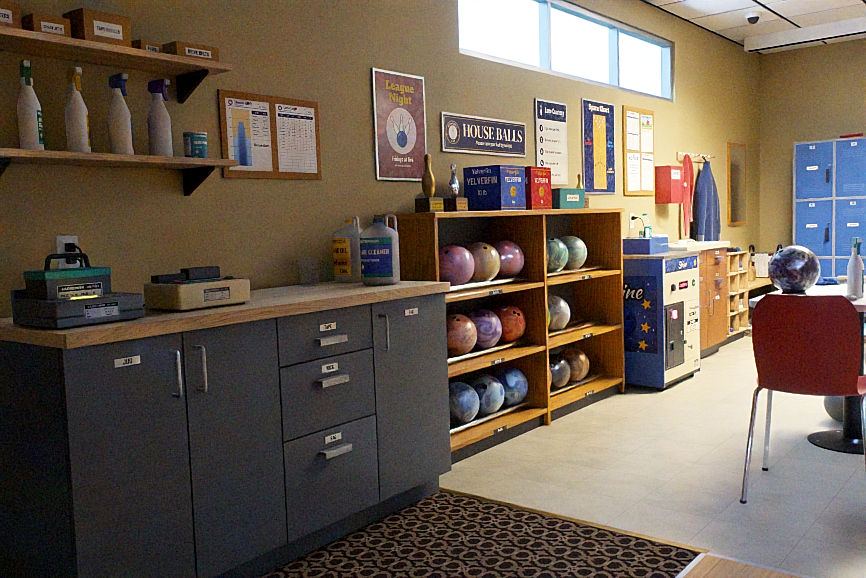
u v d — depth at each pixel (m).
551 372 4.658
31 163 2.530
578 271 4.845
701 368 5.833
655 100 6.307
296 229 3.406
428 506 3.214
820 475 3.434
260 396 2.534
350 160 3.652
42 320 2.145
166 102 2.907
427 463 3.210
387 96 3.822
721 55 7.444
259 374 2.529
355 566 2.681
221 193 3.102
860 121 7.820
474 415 3.977
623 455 3.800
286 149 3.339
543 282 4.317
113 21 2.565
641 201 6.150
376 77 3.759
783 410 4.548
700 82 7.050
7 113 2.481
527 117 4.834
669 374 5.142
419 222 3.605
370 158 3.757
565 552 2.732
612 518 3.021
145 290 2.541
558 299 4.681
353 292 2.924
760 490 3.273
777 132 8.295
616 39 5.808
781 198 8.326
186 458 2.327
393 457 3.045
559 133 5.116
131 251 2.811
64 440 2.065
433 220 3.553
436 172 4.151
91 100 2.688
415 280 3.650
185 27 2.963
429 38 4.081
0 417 2.287
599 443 4.012
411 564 2.680
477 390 4.110
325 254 3.542
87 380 2.087
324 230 3.534
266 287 3.286
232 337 2.443
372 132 3.763
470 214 3.741
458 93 4.284
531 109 4.867
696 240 6.842
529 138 4.858
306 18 3.425
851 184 7.498
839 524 2.904
